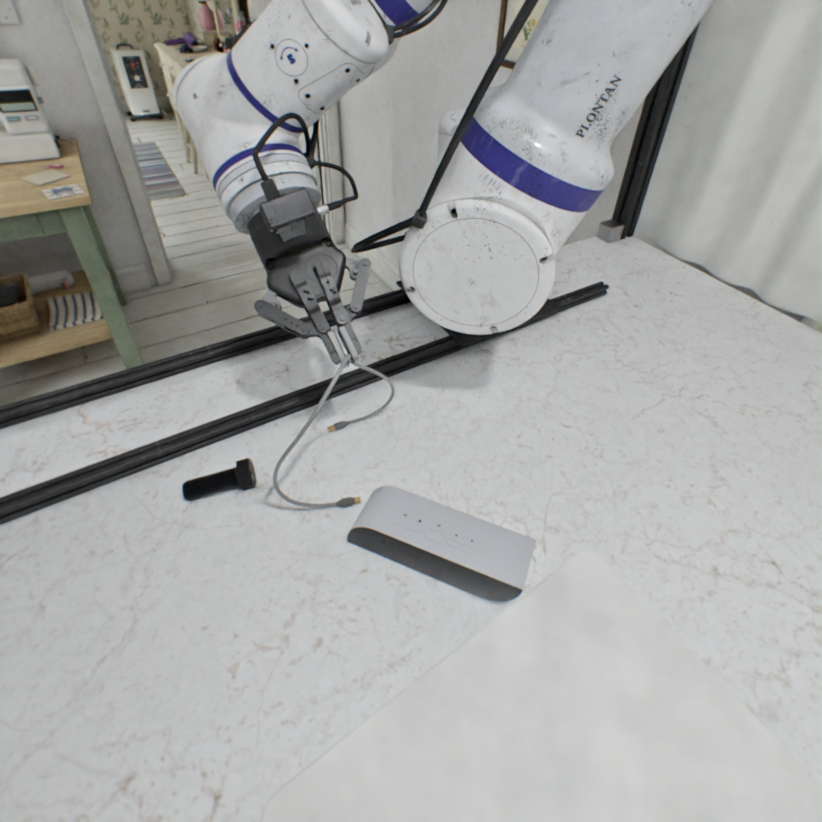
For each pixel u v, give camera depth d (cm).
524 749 38.1
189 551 49.1
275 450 59.4
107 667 41.1
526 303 51.4
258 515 52.6
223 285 248.8
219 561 48.5
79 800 35.0
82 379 191.8
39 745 37.2
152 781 35.8
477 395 68.7
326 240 52.4
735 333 83.7
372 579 47.9
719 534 53.6
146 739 37.6
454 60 163.5
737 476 59.9
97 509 52.1
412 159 204.2
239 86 47.1
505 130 43.5
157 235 233.7
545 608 46.4
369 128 227.7
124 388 65.5
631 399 69.6
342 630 44.1
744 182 90.4
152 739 37.6
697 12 38.8
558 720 39.6
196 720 38.6
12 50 175.3
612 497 56.6
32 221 151.9
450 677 41.6
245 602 45.6
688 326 84.6
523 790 36.3
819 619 47.2
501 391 69.6
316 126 55.7
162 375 67.5
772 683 42.7
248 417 60.7
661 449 62.7
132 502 53.0
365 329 79.2
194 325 222.0
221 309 232.6
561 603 46.8
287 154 50.3
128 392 65.6
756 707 41.3
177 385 67.1
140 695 39.7
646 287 94.1
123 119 205.4
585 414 66.9
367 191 249.2
